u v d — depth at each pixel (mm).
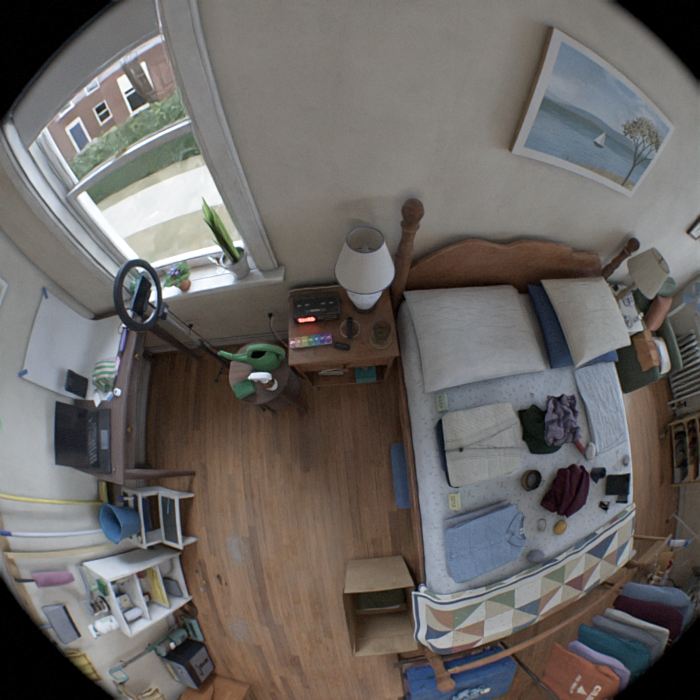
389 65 402
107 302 1078
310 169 708
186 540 1214
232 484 1482
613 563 691
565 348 1074
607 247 1047
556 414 950
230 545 1319
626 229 878
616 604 471
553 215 894
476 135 599
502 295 1161
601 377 1134
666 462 1374
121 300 607
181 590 1063
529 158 649
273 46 311
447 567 818
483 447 887
